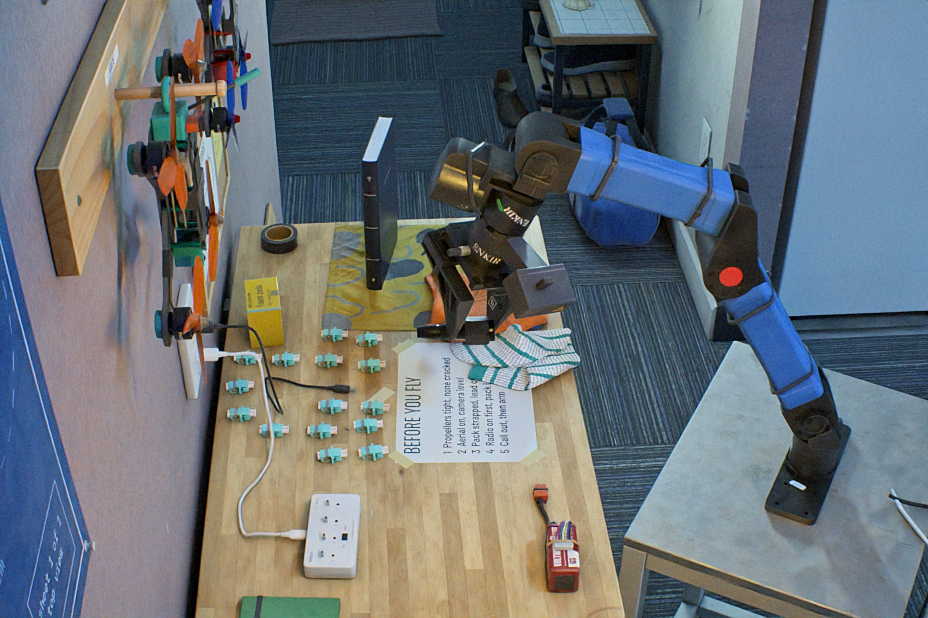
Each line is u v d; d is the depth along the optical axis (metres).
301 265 1.818
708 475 1.611
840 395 1.739
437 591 1.333
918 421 1.694
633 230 3.286
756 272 1.377
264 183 2.487
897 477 1.605
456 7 4.705
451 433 1.534
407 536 1.397
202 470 1.516
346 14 4.634
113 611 0.982
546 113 1.351
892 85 2.716
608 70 3.711
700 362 3.012
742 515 1.553
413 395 1.590
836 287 3.056
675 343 3.070
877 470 1.616
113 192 1.062
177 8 1.425
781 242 3.020
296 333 1.690
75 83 0.907
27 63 0.792
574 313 3.164
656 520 1.547
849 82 2.706
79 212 0.860
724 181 1.360
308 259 1.830
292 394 1.589
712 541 1.518
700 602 2.154
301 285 1.778
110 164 0.966
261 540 1.388
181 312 1.025
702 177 1.350
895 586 1.453
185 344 1.373
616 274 3.302
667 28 3.398
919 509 1.557
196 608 1.307
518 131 1.350
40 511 0.778
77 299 0.922
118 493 1.033
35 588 0.751
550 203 3.579
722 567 1.483
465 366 1.637
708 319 3.070
